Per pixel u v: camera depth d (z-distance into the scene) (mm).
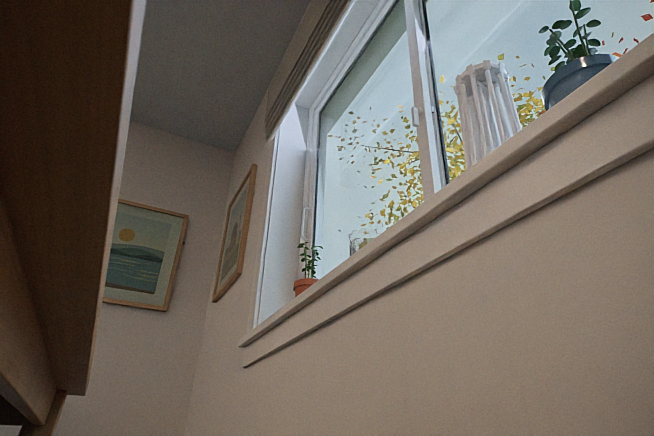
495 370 545
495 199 600
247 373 1482
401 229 760
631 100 461
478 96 750
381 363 773
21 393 599
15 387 543
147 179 2701
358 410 803
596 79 481
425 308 700
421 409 650
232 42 2284
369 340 829
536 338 504
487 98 764
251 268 1807
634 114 454
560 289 493
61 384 1028
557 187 514
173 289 2471
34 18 179
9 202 306
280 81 1920
